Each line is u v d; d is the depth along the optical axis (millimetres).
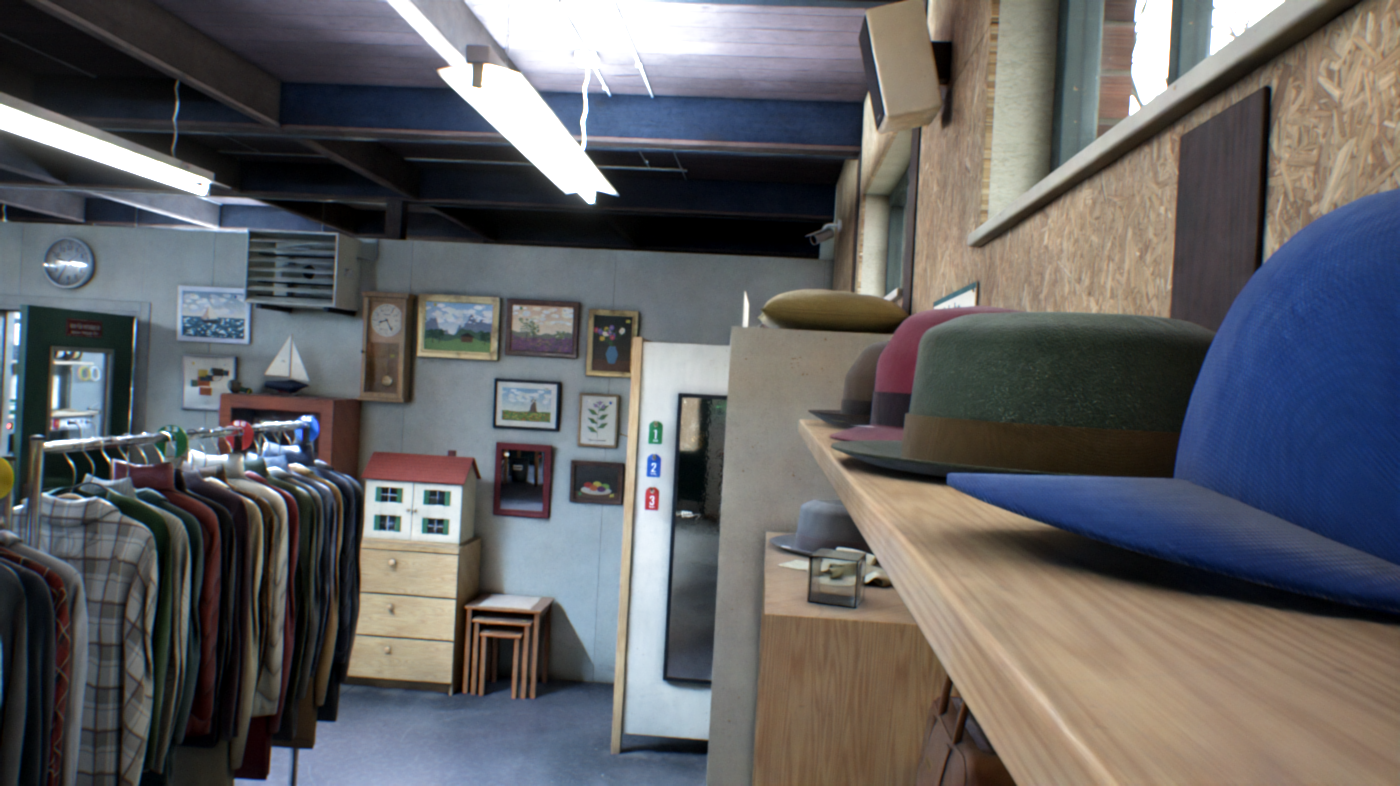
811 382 2259
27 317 4997
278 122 4251
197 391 5847
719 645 2272
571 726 4966
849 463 606
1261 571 232
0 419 5996
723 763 2271
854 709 1428
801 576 1731
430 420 5771
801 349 2260
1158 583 256
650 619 4638
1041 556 289
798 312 2294
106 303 5898
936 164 2111
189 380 5847
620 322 5669
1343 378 242
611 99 4166
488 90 2387
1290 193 644
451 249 5764
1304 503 247
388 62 3899
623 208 5872
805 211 5803
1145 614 217
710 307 5661
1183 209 798
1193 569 281
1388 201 265
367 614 5341
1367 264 250
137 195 6787
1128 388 503
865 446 651
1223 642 195
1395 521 228
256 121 4270
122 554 2239
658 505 4575
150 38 3364
